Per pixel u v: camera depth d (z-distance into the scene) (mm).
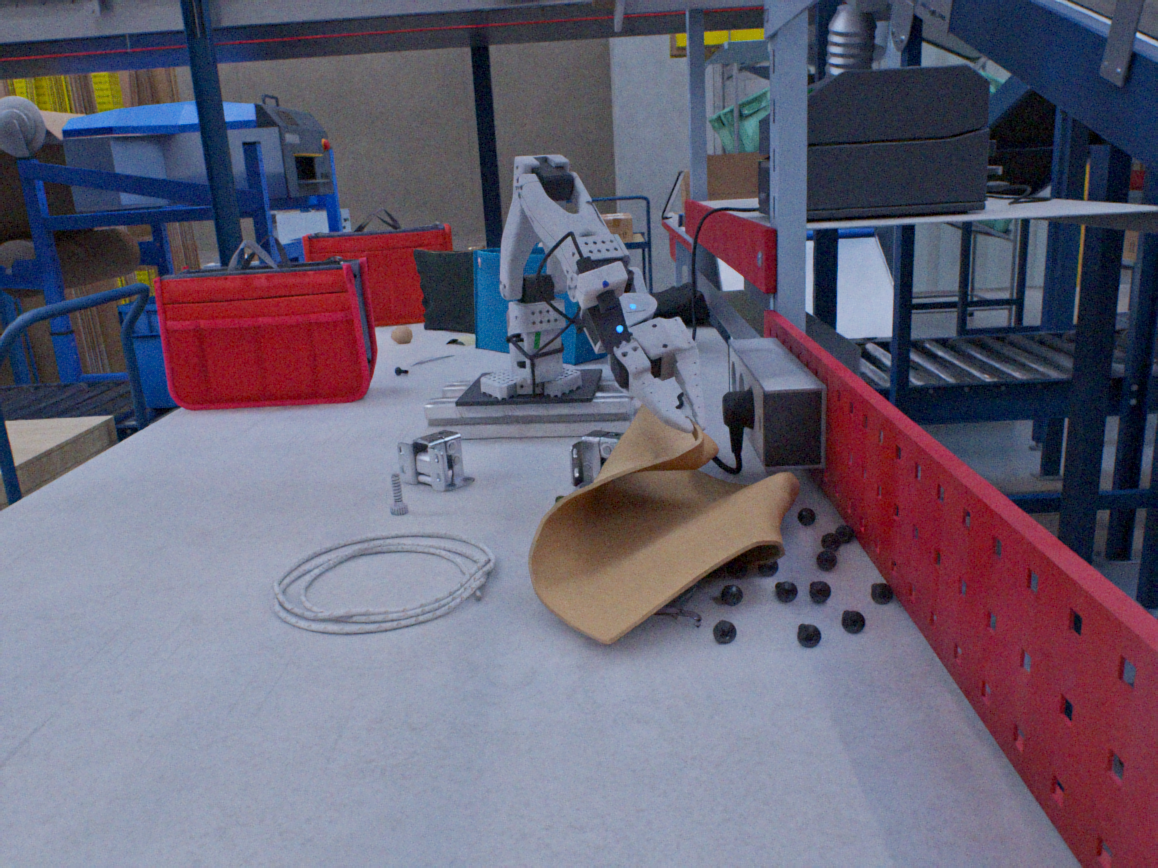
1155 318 2526
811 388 765
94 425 2189
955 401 2659
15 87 4835
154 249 4332
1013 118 4085
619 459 758
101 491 928
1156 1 1364
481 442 1021
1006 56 1542
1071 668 369
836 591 623
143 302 2164
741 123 5911
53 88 5090
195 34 2392
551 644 576
